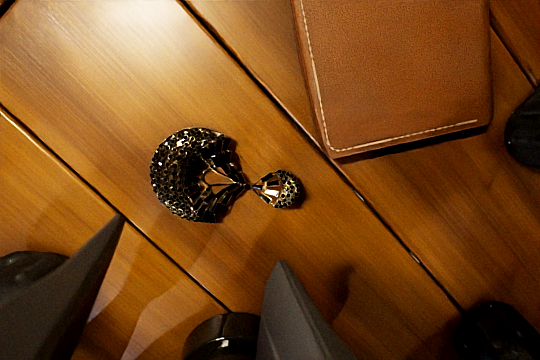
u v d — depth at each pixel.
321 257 0.195
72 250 0.192
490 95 0.156
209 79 0.169
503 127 0.177
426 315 0.205
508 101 0.173
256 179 0.182
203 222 0.183
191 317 0.204
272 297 0.097
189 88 0.170
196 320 0.205
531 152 0.160
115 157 0.179
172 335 0.207
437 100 0.155
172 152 0.178
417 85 0.154
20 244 0.191
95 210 0.186
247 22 0.163
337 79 0.153
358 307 0.203
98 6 0.160
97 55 0.166
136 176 0.181
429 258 0.195
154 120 0.174
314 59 0.150
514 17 0.163
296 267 0.196
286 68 0.168
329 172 0.182
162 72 0.168
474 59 0.151
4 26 0.162
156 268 0.195
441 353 0.213
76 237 0.190
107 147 0.177
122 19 0.162
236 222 0.189
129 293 0.199
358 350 0.211
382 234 0.191
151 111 0.173
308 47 0.149
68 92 0.170
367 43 0.149
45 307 0.051
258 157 0.179
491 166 0.182
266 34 0.164
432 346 0.211
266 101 0.172
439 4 0.145
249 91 0.171
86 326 0.205
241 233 0.190
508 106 0.174
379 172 0.182
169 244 0.192
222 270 0.196
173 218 0.188
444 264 0.197
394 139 0.160
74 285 0.058
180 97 0.171
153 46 0.165
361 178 0.183
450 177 0.183
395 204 0.187
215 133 0.170
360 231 0.191
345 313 0.204
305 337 0.076
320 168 0.181
